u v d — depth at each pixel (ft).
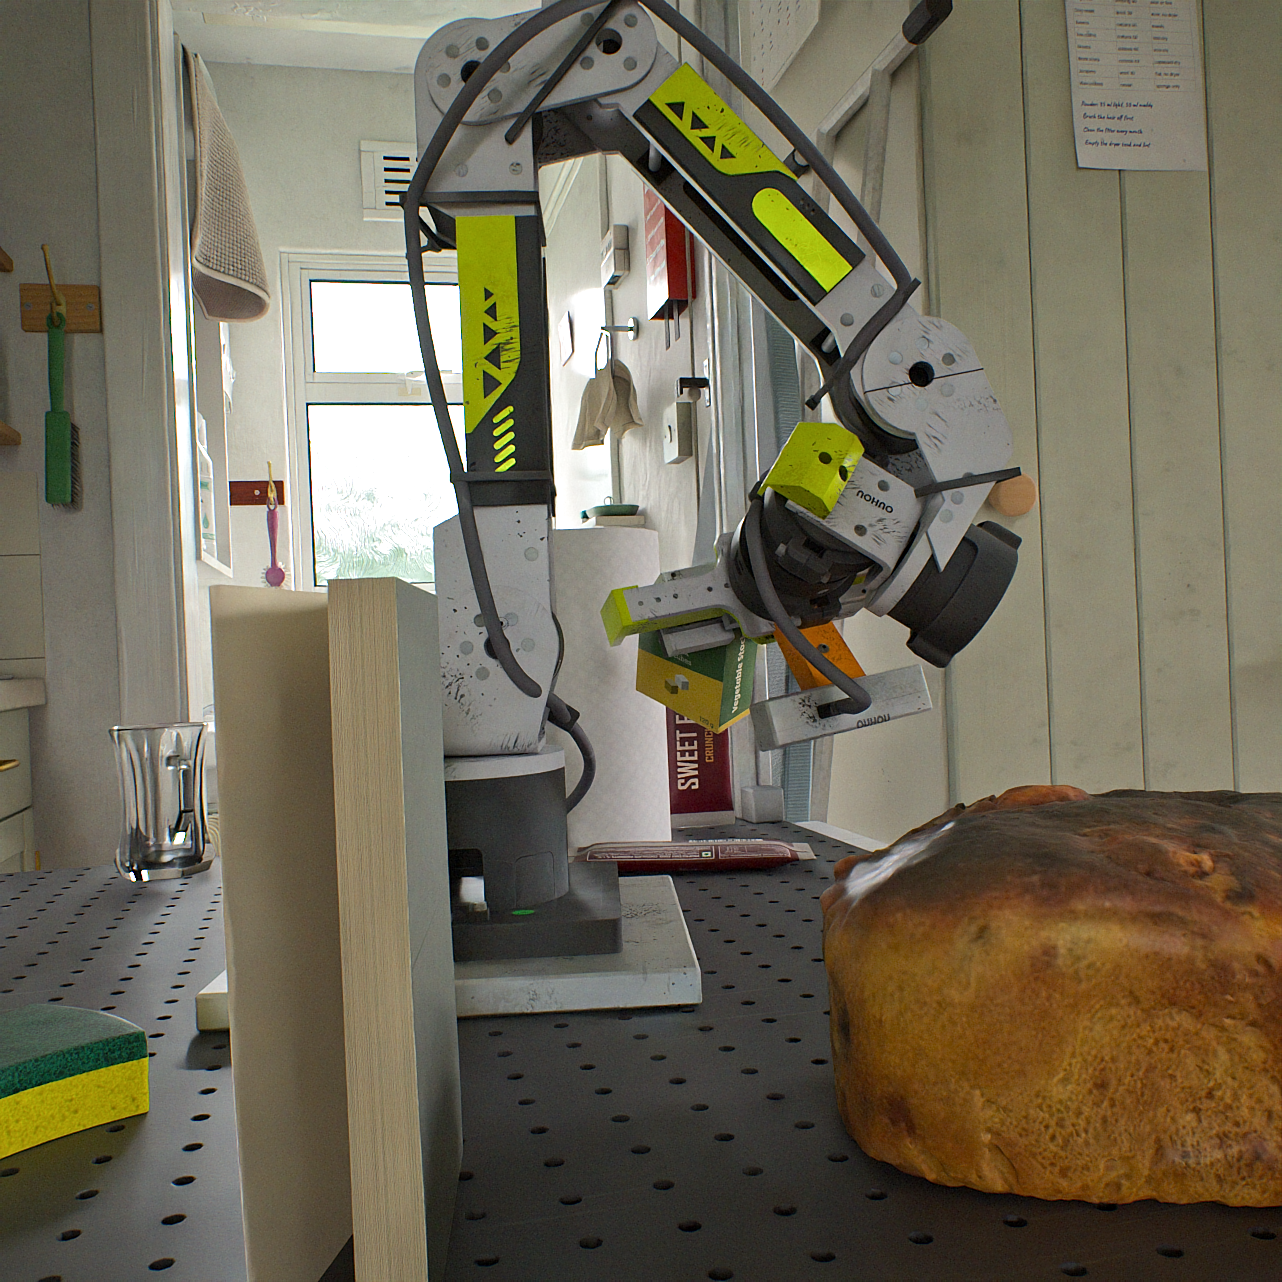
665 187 2.041
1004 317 3.915
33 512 6.046
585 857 2.592
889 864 1.155
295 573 10.526
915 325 1.853
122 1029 1.344
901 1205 1.047
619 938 1.735
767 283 2.045
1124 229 4.020
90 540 6.122
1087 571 3.976
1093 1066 1.025
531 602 1.845
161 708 6.136
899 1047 1.073
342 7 6.882
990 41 3.910
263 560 10.398
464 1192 1.108
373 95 10.627
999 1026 1.033
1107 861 1.048
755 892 2.357
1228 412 4.097
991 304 3.905
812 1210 1.045
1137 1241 0.969
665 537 7.035
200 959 2.015
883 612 1.936
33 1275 0.990
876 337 1.852
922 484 2.071
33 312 6.015
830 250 1.851
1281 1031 0.998
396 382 10.776
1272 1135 1.000
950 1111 1.049
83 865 6.106
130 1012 1.726
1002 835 1.105
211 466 7.744
